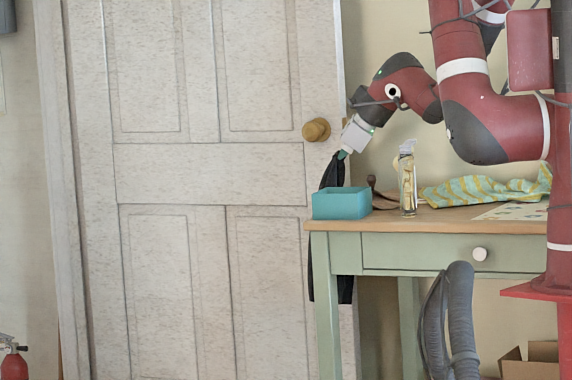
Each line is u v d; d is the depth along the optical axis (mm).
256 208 4344
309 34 4190
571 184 3333
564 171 3364
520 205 3890
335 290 3895
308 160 4242
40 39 4632
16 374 4862
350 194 3832
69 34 4587
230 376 4448
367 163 4407
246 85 4301
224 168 4365
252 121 4308
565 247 3361
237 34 4292
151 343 4559
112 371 4632
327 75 4182
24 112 4874
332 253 3861
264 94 4280
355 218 3836
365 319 4475
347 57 4389
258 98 4290
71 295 4708
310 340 4323
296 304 4323
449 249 3728
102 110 4523
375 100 3924
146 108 4458
